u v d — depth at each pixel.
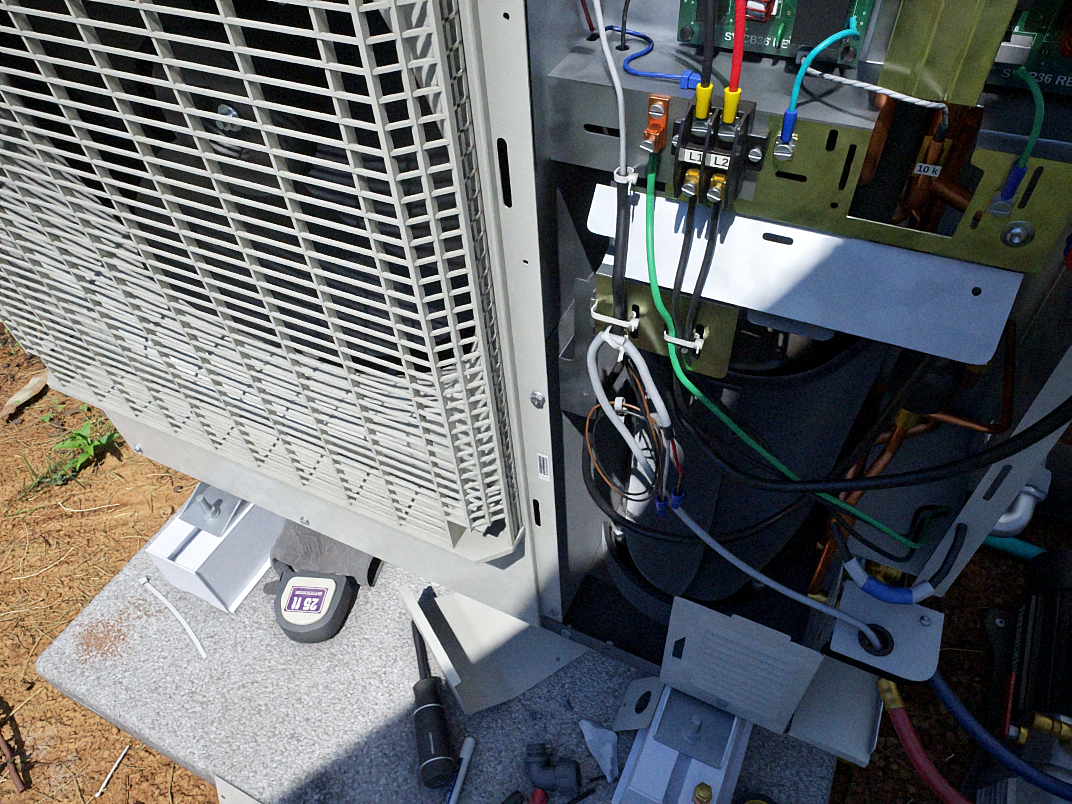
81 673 0.897
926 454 0.703
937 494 0.672
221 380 0.599
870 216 0.540
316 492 0.672
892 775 0.829
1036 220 0.317
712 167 0.353
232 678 0.884
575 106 0.377
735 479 0.529
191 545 0.902
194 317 0.771
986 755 0.808
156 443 0.912
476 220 0.407
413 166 0.531
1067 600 0.765
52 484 1.191
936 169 0.332
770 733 0.812
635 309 0.676
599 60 0.380
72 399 1.412
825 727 0.691
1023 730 0.693
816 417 0.599
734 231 0.385
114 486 1.195
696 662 0.679
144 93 0.810
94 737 0.925
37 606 1.054
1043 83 0.327
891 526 0.652
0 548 1.123
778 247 0.378
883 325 0.363
